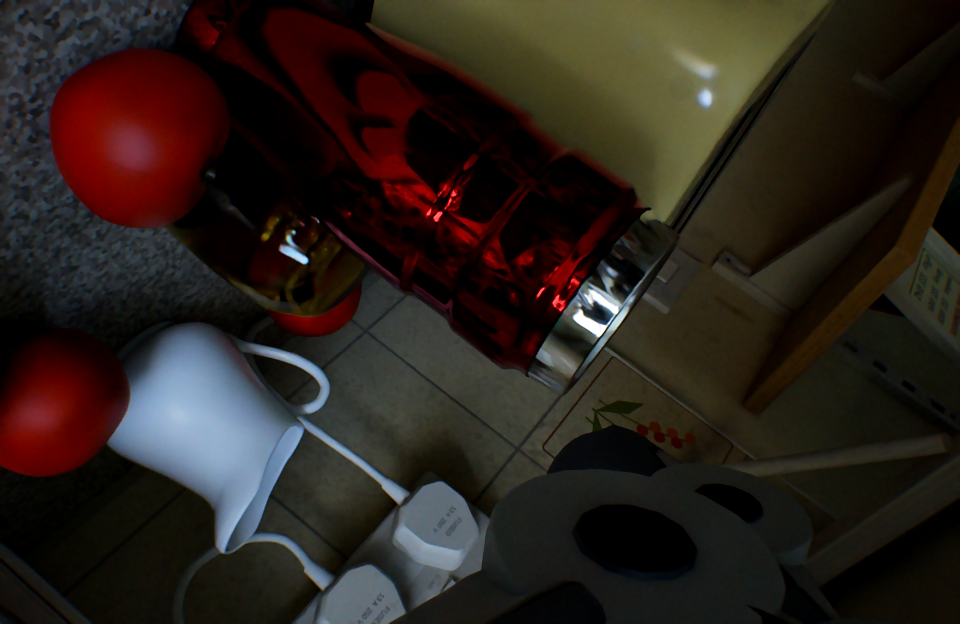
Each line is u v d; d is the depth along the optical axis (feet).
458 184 0.974
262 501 1.574
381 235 1.015
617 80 1.205
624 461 0.472
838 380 2.687
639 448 0.484
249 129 1.085
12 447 1.128
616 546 0.215
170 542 1.770
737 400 2.510
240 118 1.086
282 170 1.080
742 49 1.159
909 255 1.971
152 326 1.509
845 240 2.534
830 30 4.175
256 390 1.499
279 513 1.874
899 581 1.799
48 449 1.139
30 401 1.112
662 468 0.463
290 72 1.035
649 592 0.201
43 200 1.088
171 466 1.445
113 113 0.911
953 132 2.393
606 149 1.272
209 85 0.993
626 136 1.243
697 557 0.217
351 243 1.063
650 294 2.633
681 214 1.547
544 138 1.031
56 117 0.932
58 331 1.188
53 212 1.117
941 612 1.559
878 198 2.410
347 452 1.834
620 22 1.173
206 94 0.981
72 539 1.718
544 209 0.957
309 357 2.140
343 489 1.952
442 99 1.003
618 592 0.200
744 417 2.478
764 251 2.974
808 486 2.391
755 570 0.215
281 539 1.682
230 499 1.395
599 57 1.201
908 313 2.150
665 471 0.459
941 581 1.636
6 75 0.920
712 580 0.208
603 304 0.950
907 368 2.818
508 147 0.994
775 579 0.212
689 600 0.200
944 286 2.360
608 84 1.214
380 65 1.022
